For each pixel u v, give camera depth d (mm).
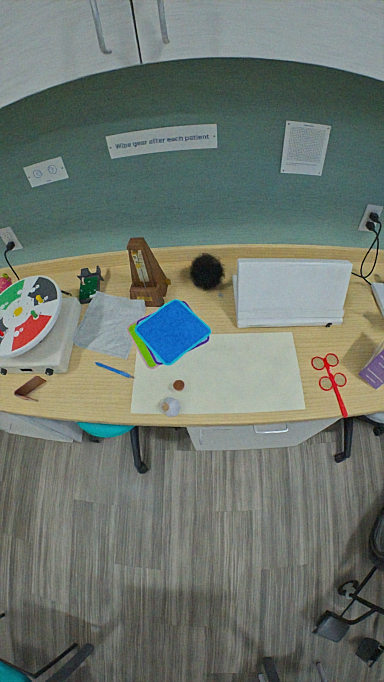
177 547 1051
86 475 1271
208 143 616
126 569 994
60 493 1217
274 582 903
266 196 753
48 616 811
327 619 670
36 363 723
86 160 653
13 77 245
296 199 750
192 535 1080
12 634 701
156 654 714
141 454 1323
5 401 731
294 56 237
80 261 974
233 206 793
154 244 935
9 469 1287
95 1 158
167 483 1233
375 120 484
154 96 509
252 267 697
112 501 1193
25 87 265
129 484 1239
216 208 803
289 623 760
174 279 934
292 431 877
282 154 627
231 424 664
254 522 1087
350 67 230
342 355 722
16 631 719
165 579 961
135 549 1052
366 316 785
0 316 723
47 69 248
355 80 407
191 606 873
